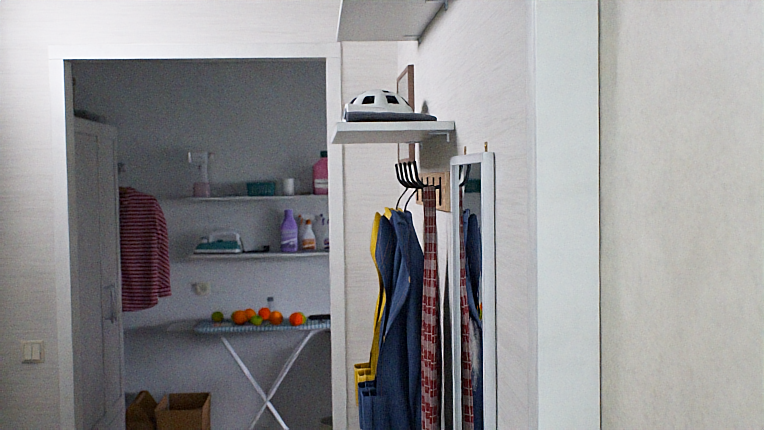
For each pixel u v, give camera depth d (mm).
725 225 856
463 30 1842
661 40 1005
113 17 3240
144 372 5543
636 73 1085
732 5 833
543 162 1222
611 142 1182
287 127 5532
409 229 2314
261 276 5564
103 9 3237
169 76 5470
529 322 1280
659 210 1020
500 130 1491
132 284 5338
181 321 5543
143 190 5491
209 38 3267
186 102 5484
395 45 3313
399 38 2621
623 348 1150
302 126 5538
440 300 2269
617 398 1177
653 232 1040
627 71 1116
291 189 5426
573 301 1234
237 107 5506
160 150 5487
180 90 5478
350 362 3357
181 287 5534
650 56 1039
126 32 3246
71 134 3318
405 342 2331
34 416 3287
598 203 1231
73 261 3314
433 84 2326
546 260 1229
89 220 4372
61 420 3287
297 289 5582
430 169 2420
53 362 3283
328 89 3296
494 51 1528
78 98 5439
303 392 5615
